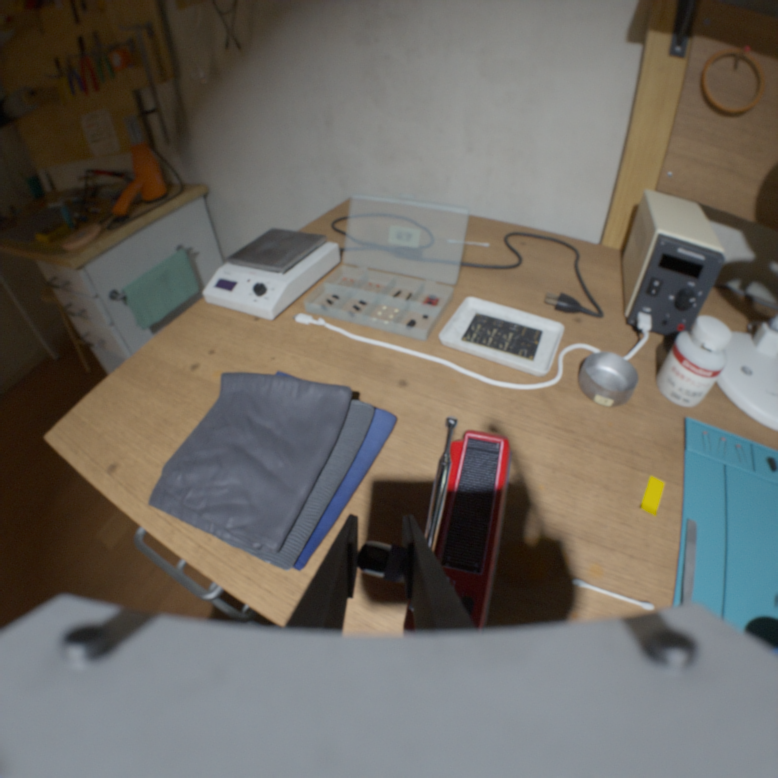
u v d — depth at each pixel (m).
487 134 0.609
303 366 0.432
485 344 0.434
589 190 0.595
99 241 0.775
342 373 0.422
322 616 0.076
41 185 1.296
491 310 0.480
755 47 0.288
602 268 0.557
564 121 0.534
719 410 0.360
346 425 0.340
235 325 0.493
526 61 0.490
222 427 0.341
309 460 0.307
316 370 0.427
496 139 0.609
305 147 0.785
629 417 0.363
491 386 0.399
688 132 0.415
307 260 0.523
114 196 1.028
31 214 1.120
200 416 0.391
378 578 0.277
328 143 0.756
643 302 0.423
